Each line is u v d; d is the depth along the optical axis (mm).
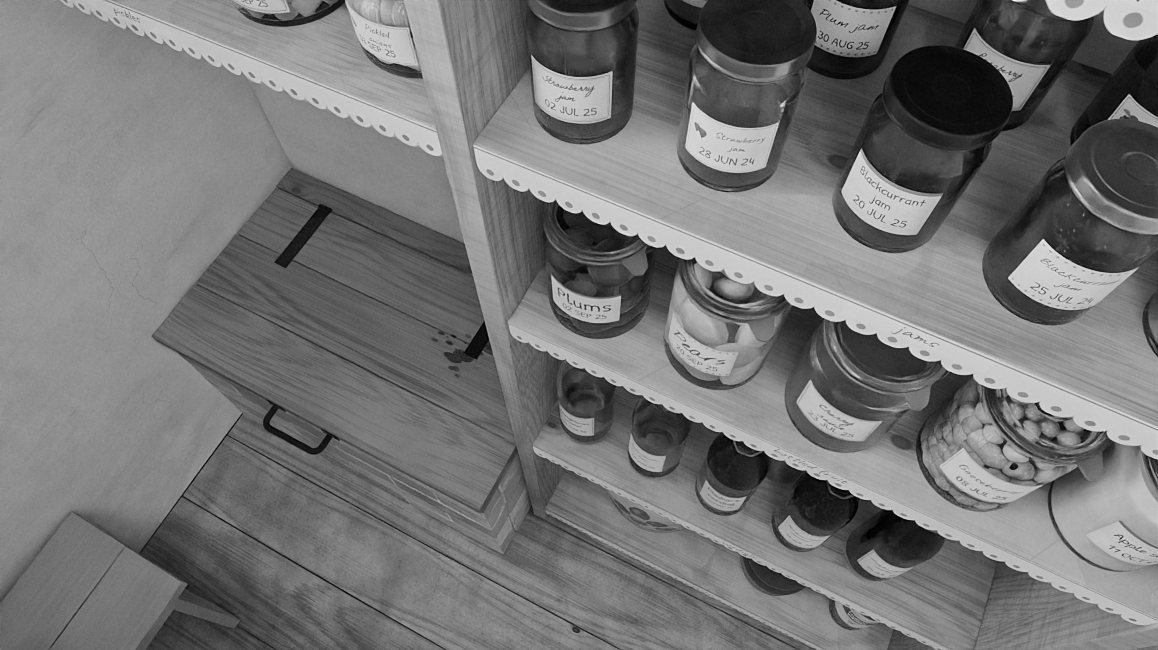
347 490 1611
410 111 585
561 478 1539
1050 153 564
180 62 1159
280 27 628
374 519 1583
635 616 1494
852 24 546
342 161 1381
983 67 442
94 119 1063
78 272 1143
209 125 1265
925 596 1069
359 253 1403
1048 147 567
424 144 602
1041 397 497
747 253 525
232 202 1392
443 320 1339
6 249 1019
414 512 1589
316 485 1616
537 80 527
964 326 499
